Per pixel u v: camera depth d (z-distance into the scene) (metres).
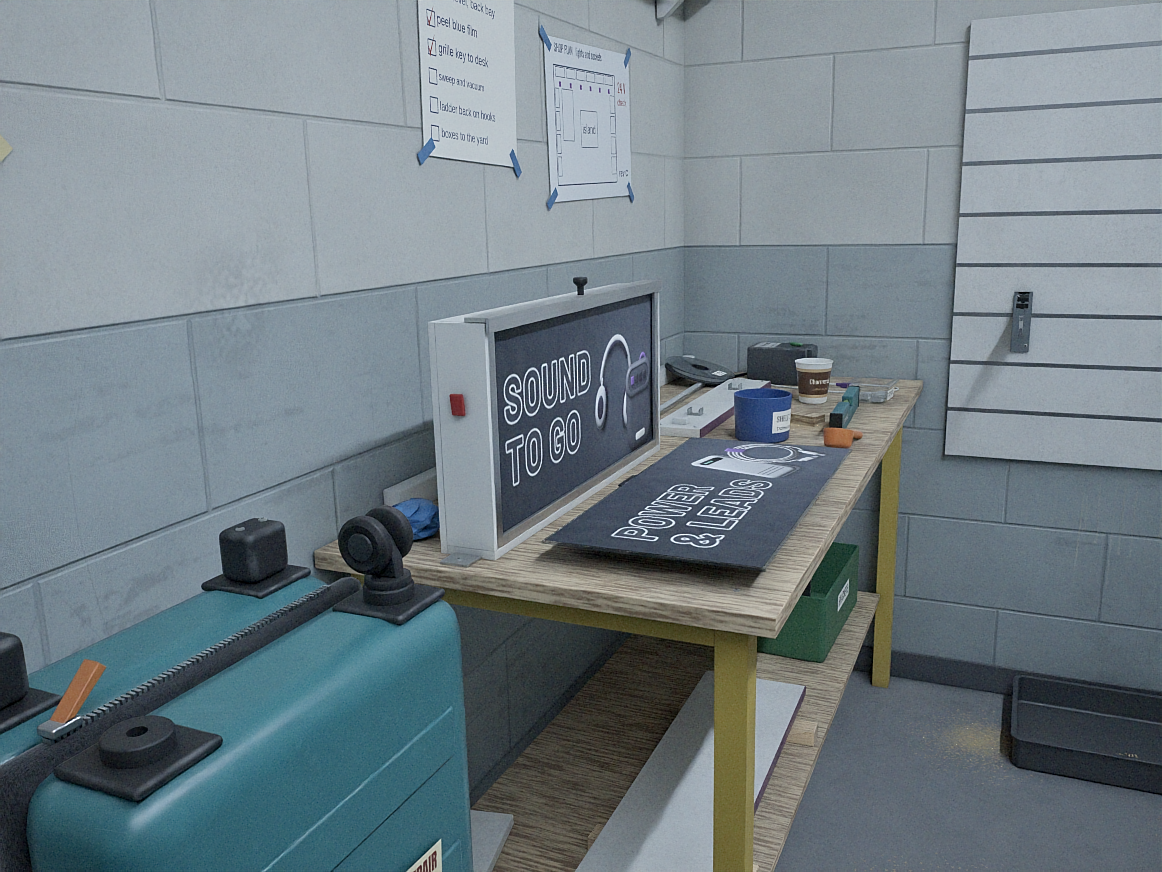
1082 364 2.270
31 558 0.935
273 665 0.703
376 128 1.372
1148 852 1.901
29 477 0.927
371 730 0.720
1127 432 2.262
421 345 1.513
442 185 1.535
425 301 1.515
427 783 0.797
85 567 0.990
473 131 1.600
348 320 1.346
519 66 1.732
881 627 2.537
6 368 0.898
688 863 1.431
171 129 1.049
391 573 0.801
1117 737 2.292
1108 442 2.282
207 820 0.577
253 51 1.150
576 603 1.157
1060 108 2.177
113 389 1.006
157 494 1.067
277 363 1.224
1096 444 2.294
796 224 2.484
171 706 0.651
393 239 1.428
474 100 1.596
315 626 0.768
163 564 1.082
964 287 2.337
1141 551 2.322
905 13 2.281
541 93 1.815
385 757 0.739
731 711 1.149
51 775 0.584
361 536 0.784
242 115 1.141
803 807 2.070
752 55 2.440
